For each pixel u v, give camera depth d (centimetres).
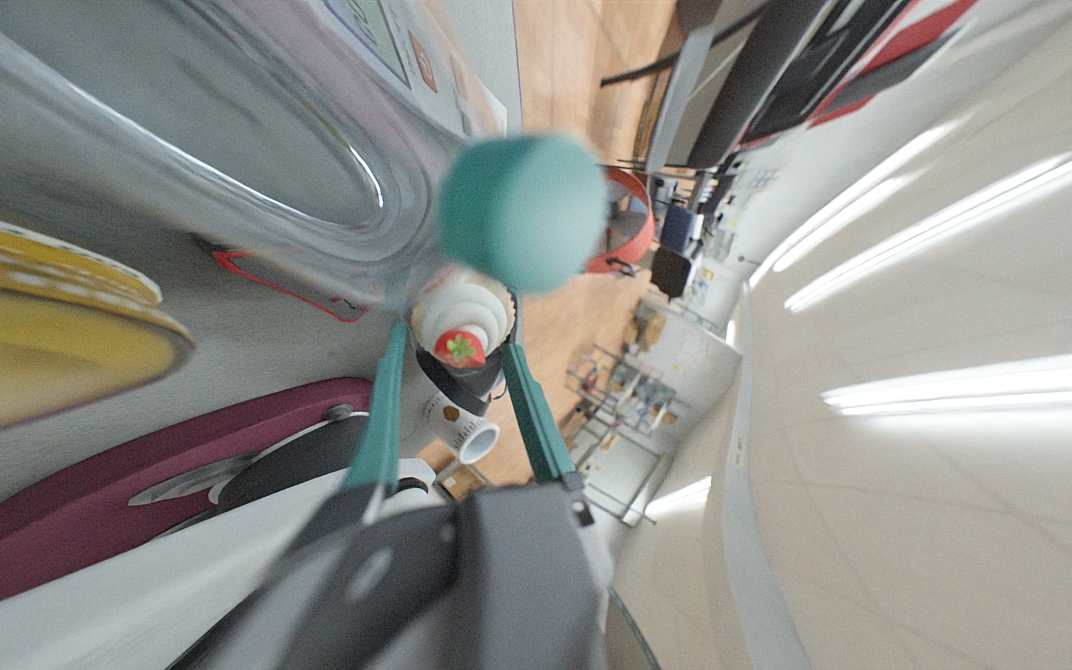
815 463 176.3
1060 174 237.1
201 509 22.2
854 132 477.4
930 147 398.9
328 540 5.2
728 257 643.9
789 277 392.0
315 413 22.5
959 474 144.1
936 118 459.2
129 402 19.9
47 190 16.0
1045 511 132.0
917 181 347.2
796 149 499.8
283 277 16.5
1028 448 141.3
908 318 203.8
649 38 141.6
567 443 439.7
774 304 380.1
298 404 21.8
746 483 209.2
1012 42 436.5
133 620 12.9
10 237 13.3
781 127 145.6
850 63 134.7
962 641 130.2
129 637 13.2
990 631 128.0
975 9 436.1
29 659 12.2
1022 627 125.6
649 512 411.7
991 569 131.2
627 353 541.7
